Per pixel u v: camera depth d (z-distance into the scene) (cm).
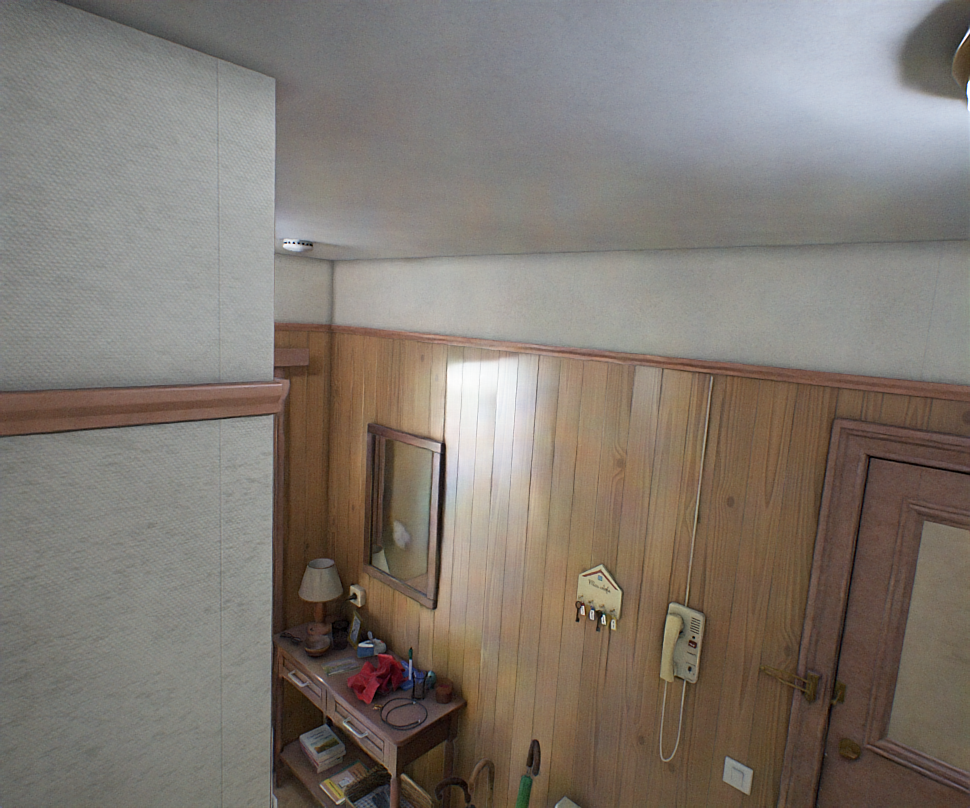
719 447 171.5
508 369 224.1
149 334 56.9
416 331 258.7
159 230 56.2
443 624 259.3
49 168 49.6
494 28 48.4
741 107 62.0
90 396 52.4
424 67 56.9
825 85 55.3
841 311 148.4
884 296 142.1
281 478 288.9
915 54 48.2
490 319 228.8
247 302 63.3
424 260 252.1
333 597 290.3
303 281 287.8
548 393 212.1
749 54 50.1
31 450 51.4
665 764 190.3
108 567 57.2
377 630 293.2
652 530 187.9
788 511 160.0
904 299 139.5
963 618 136.9
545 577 218.7
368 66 57.5
